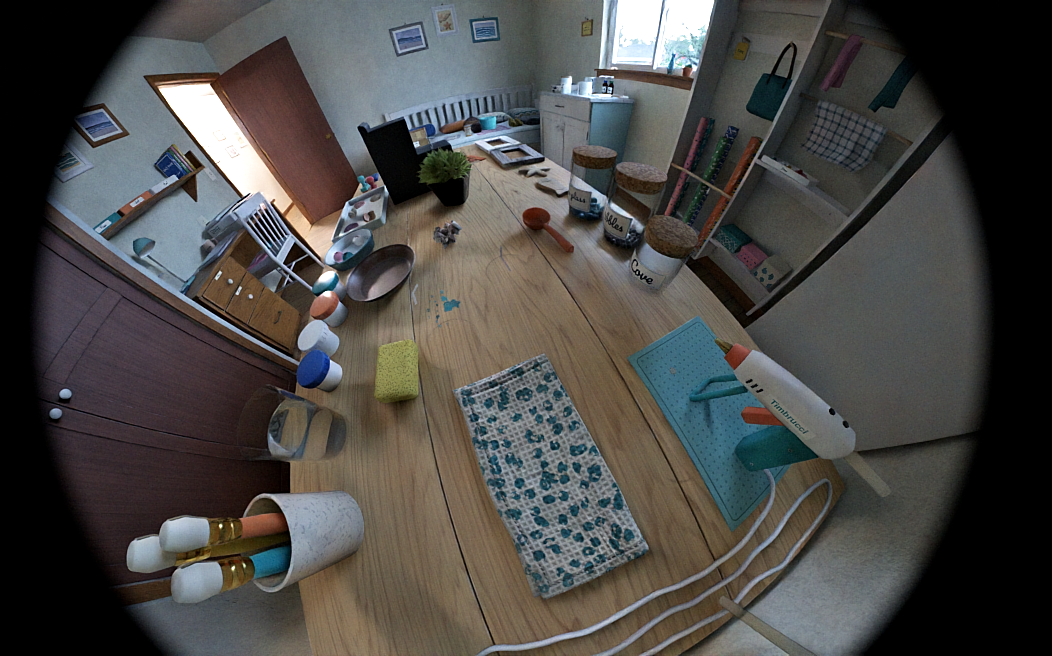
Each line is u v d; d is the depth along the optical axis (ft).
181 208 2.315
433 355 0.941
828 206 1.386
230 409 2.065
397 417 0.803
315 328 0.912
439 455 0.717
